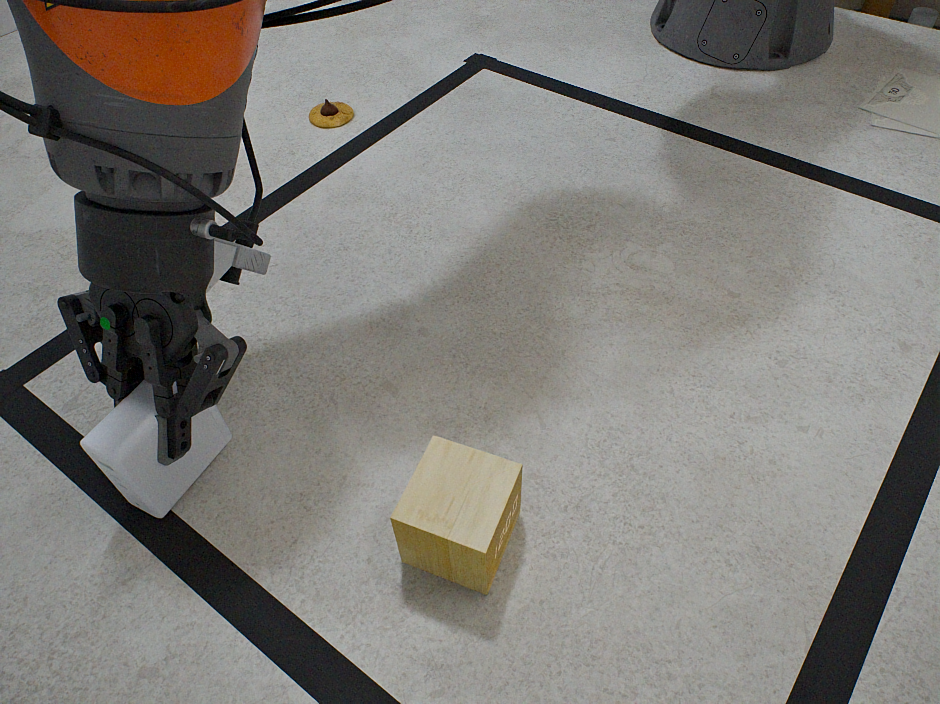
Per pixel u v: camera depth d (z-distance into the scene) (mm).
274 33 979
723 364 556
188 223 386
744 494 479
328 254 660
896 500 472
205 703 401
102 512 485
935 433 506
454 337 584
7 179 760
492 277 632
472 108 828
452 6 1021
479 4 1022
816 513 468
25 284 645
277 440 520
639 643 415
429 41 948
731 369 552
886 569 440
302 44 954
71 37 315
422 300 615
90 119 334
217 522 477
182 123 348
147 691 406
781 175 721
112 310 412
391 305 612
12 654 422
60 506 489
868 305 594
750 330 579
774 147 755
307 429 526
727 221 674
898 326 577
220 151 374
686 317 591
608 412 528
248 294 627
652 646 414
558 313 599
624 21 970
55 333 602
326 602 438
